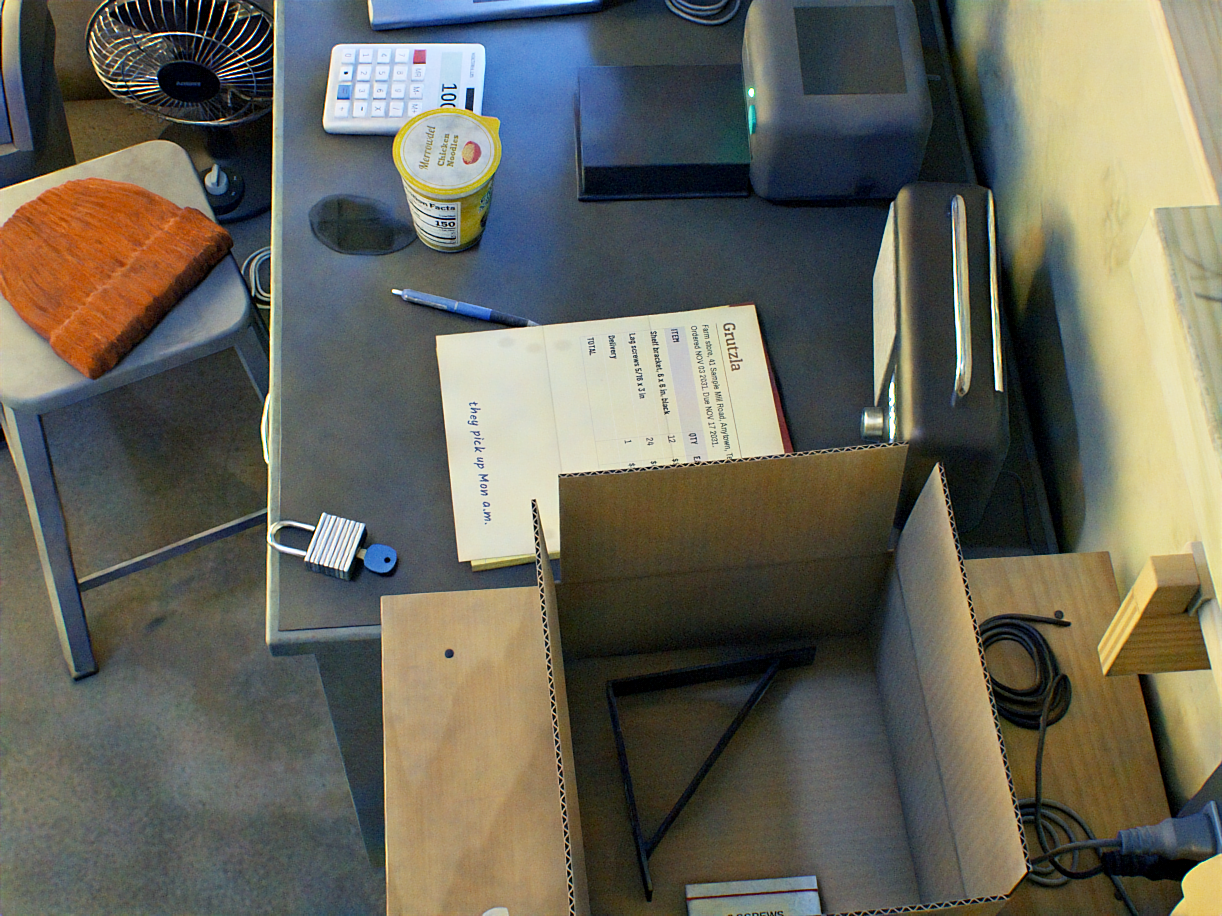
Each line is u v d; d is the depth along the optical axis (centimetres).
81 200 201.6
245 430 248.0
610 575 127.5
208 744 226.2
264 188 265.3
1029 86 162.3
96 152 270.5
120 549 238.9
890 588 130.7
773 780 134.0
